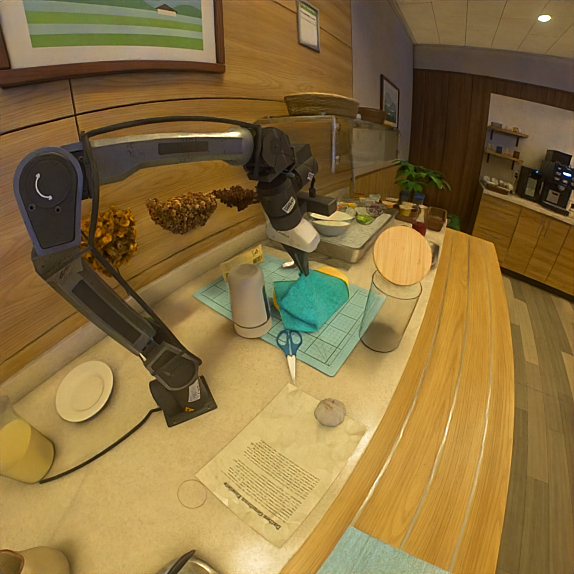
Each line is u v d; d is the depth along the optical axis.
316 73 0.859
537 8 0.658
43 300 0.384
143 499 0.246
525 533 0.469
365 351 0.496
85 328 0.479
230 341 0.534
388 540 0.226
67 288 0.181
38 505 0.187
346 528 0.252
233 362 0.486
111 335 0.240
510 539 0.474
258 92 0.680
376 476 0.320
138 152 0.191
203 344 0.527
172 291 0.688
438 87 2.060
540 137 1.587
